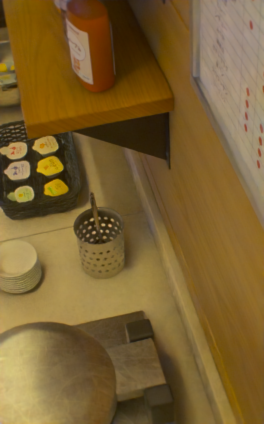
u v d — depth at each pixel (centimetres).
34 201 128.8
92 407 88.5
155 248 126.2
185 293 111.4
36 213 132.1
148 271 122.7
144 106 92.8
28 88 96.2
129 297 119.0
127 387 92.0
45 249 127.6
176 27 83.5
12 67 157.3
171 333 113.4
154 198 126.5
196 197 92.6
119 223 120.7
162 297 118.6
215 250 87.9
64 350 94.0
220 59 66.6
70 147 140.5
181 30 81.4
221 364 98.0
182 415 102.9
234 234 77.1
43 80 97.2
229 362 92.5
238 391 90.4
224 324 91.1
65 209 133.4
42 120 91.0
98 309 117.7
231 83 64.8
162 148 105.1
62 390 89.6
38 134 91.9
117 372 93.7
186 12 77.2
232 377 92.4
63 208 132.4
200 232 94.6
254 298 74.0
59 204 131.5
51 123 91.2
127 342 101.5
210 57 70.0
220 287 89.2
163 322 115.0
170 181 108.9
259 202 62.4
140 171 131.6
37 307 118.7
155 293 119.3
